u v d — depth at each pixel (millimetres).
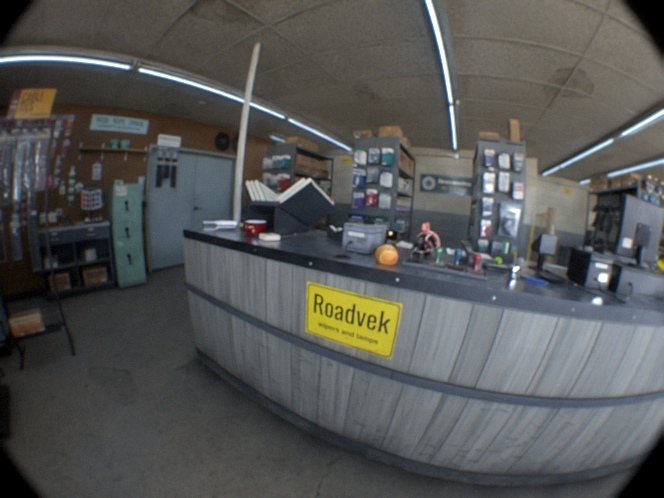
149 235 3237
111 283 2357
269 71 2051
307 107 3135
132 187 2405
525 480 428
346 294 815
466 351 622
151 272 3229
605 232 2305
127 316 1838
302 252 919
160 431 790
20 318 611
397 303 726
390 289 735
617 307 328
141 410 875
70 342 1085
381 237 1027
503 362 557
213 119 3491
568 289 532
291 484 681
